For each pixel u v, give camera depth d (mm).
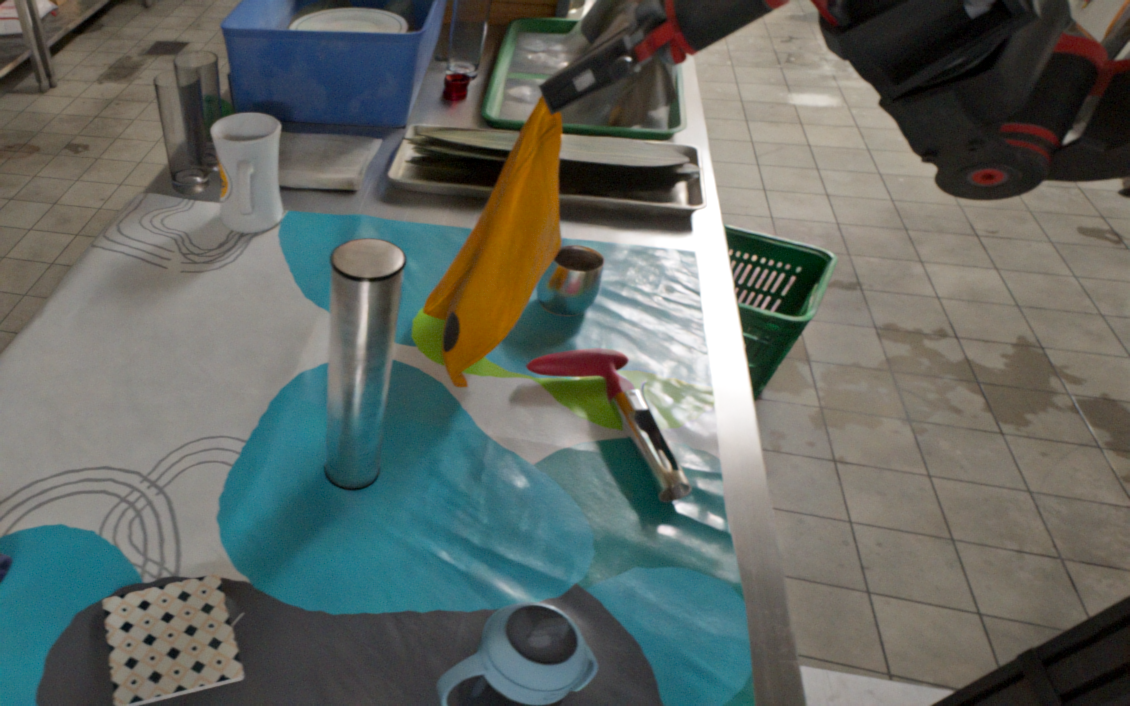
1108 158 443
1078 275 2067
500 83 1180
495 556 586
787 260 1766
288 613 564
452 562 585
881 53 440
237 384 743
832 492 1623
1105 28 2487
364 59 1035
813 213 2359
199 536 618
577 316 781
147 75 3497
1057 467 1629
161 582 591
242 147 840
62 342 803
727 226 1801
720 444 651
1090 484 1594
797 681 505
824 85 2967
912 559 1499
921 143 481
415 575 580
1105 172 453
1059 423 1713
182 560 604
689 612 543
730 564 568
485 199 954
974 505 1577
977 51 427
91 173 2863
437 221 926
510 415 689
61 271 2414
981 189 494
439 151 993
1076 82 452
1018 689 544
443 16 1324
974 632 1387
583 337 758
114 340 804
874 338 1947
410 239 901
